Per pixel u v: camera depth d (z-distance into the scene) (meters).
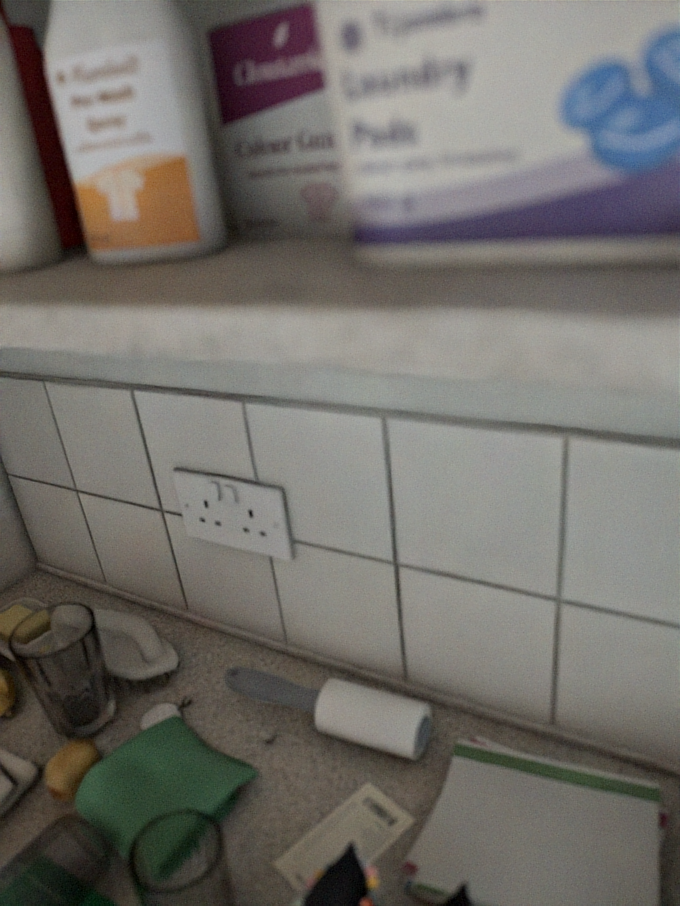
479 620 0.606
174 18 0.355
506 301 0.218
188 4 0.503
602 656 0.555
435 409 0.548
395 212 0.285
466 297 0.230
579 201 0.250
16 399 0.832
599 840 0.488
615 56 0.222
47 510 0.908
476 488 0.548
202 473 0.704
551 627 0.569
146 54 0.352
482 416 0.529
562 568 0.544
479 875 0.475
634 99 0.226
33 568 0.984
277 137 0.417
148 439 0.733
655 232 0.243
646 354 0.187
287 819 0.569
